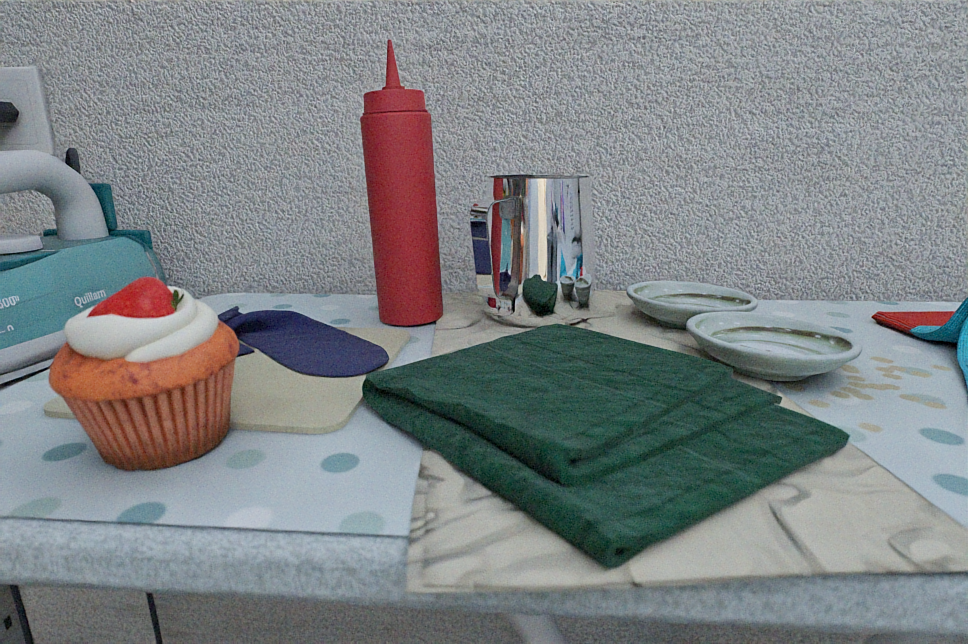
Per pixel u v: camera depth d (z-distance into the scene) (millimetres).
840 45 520
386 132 418
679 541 202
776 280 583
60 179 467
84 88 585
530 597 204
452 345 409
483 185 580
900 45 517
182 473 252
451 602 208
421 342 424
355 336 419
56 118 595
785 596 196
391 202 431
